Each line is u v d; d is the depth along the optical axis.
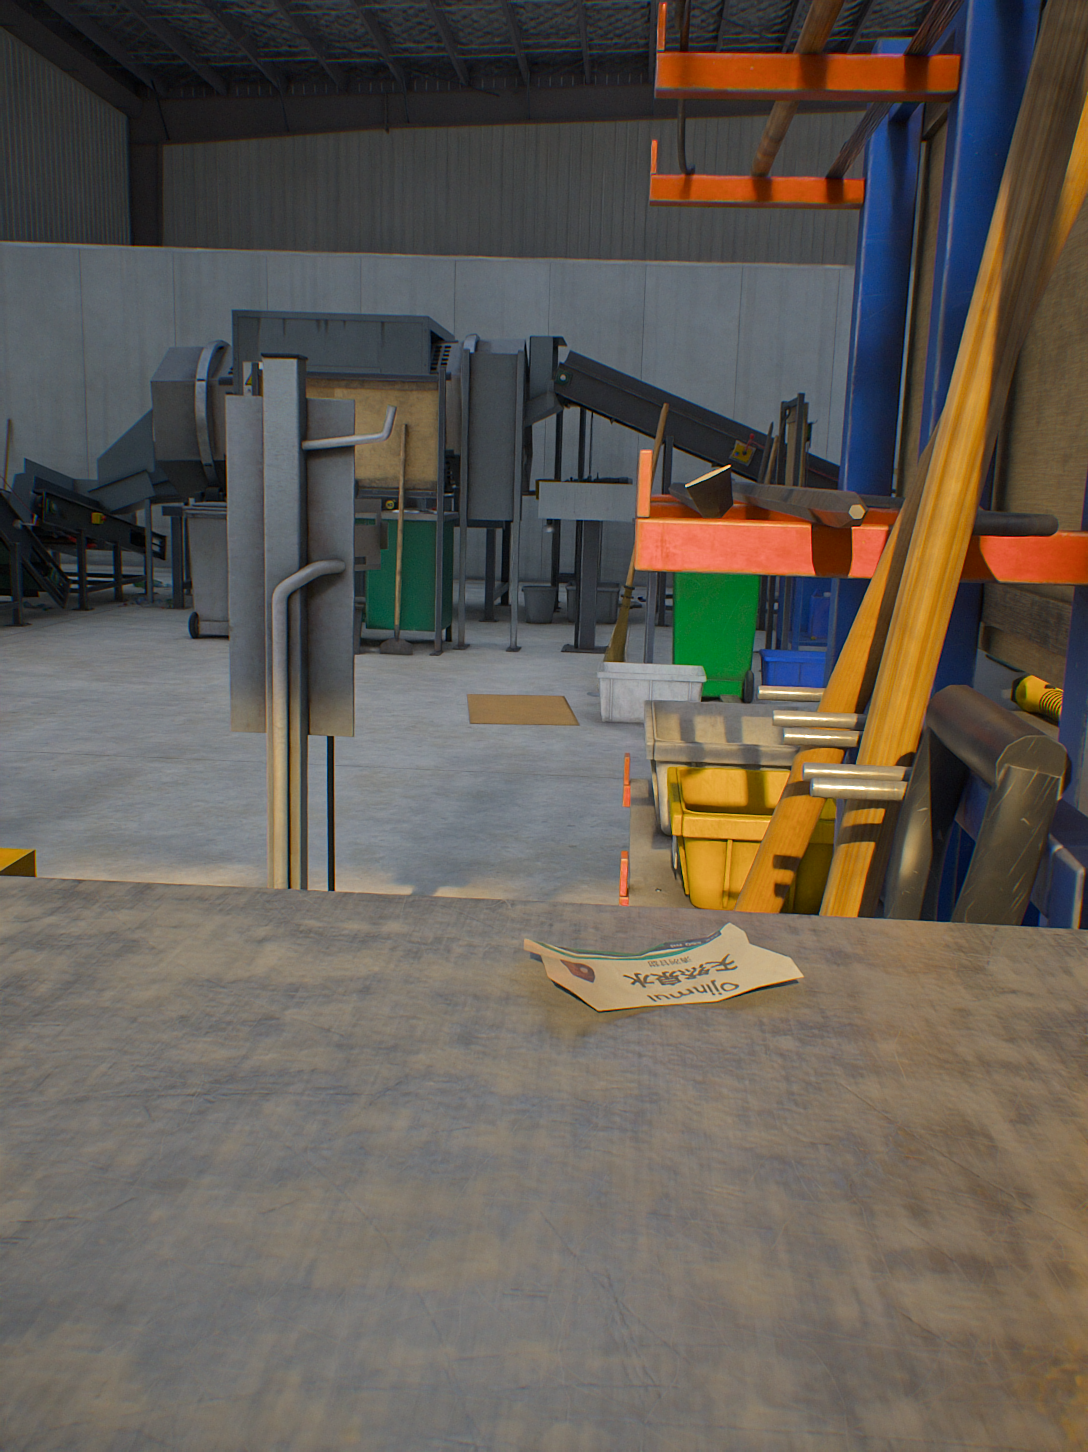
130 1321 0.211
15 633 8.606
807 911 1.649
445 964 0.364
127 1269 0.224
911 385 2.180
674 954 0.371
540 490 8.485
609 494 8.465
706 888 1.647
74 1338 0.207
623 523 13.831
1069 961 0.383
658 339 13.477
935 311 1.585
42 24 23.101
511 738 5.777
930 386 1.592
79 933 0.379
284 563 2.263
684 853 1.683
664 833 2.008
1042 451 1.464
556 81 26.943
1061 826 0.535
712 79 1.538
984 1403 0.199
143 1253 0.228
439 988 0.347
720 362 13.483
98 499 10.550
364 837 4.164
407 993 0.343
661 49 1.535
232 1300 0.216
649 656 6.850
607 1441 0.188
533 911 0.410
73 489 11.395
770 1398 0.198
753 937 0.393
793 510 1.147
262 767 5.073
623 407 10.049
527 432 11.073
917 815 0.634
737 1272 0.228
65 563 14.248
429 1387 0.198
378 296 13.560
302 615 2.298
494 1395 0.196
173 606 10.336
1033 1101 0.295
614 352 13.525
